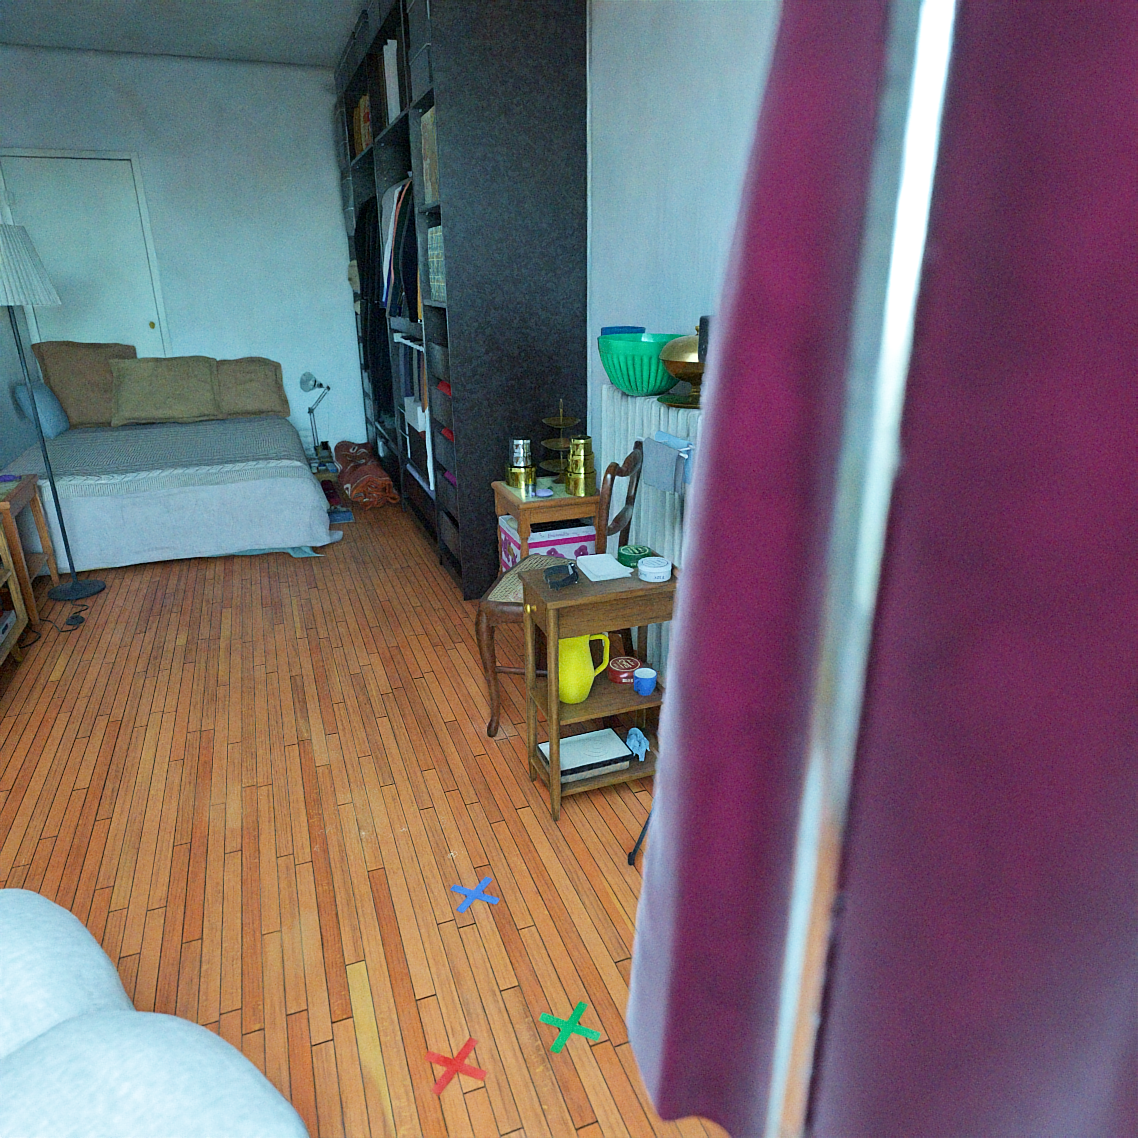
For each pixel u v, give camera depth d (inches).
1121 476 11.26
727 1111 27.40
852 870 18.22
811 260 16.75
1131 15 10.03
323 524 163.98
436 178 120.36
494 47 112.09
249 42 183.33
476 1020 60.76
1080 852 12.86
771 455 18.77
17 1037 42.79
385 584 145.23
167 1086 39.02
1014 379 12.40
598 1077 56.39
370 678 111.84
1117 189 10.54
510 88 114.48
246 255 212.85
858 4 14.39
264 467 157.77
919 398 14.22
